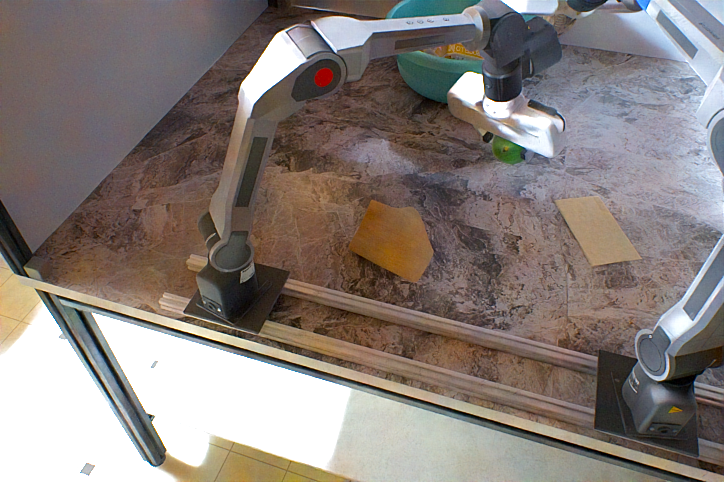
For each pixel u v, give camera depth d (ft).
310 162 3.954
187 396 4.771
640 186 3.758
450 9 4.744
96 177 3.779
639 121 4.244
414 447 4.460
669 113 4.309
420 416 4.633
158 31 4.056
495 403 2.726
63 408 5.549
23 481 5.079
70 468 5.154
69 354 5.960
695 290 2.096
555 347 2.854
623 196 3.694
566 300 3.134
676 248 3.386
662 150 4.010
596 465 4.353
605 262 3.307
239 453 5.233
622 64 4.788
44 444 5.307
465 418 2.899
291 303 3.137
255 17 5.368
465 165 3.918
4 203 3.126
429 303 3.129
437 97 4.291
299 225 3.542
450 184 3.788
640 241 3.426
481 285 3.210
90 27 3.438
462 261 3.332
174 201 3.699
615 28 4.804
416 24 2.430
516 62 2.759
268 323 2.967
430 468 4.348
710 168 3.875
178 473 5.115
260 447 4.471
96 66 3.557
